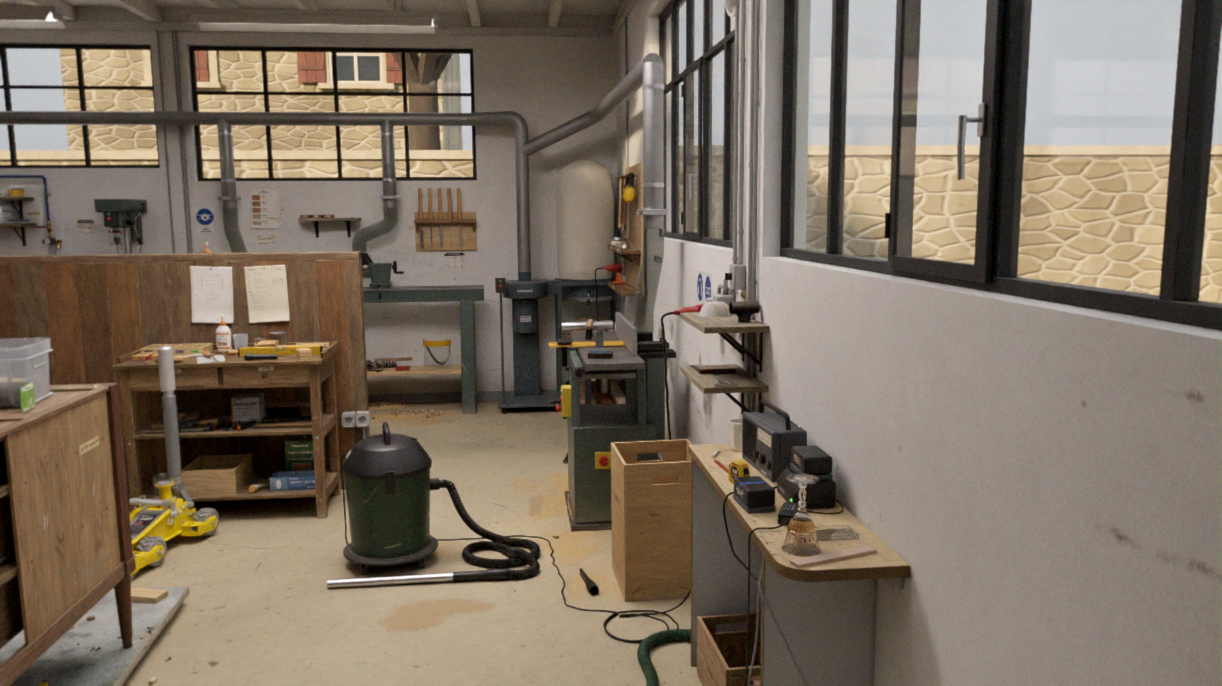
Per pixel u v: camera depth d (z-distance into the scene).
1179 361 1.169
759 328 3.035
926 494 1.903
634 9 6.097
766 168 3.074
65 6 6.545
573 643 3.258
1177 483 1.177
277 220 7.087
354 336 4.975
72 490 2.715
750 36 3.198
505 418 6.810
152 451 4.940
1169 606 1.197
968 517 1.727
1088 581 1.367
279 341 4.788
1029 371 1.510
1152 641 1.231
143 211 6.969
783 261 2.871
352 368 4.998
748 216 3.205
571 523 4.420
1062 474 1.426
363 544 3.872
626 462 3.871
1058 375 1.430
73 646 3.113
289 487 4.645
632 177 5.769
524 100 7.170
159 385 4.435
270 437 5.000
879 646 2.172
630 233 6.261
